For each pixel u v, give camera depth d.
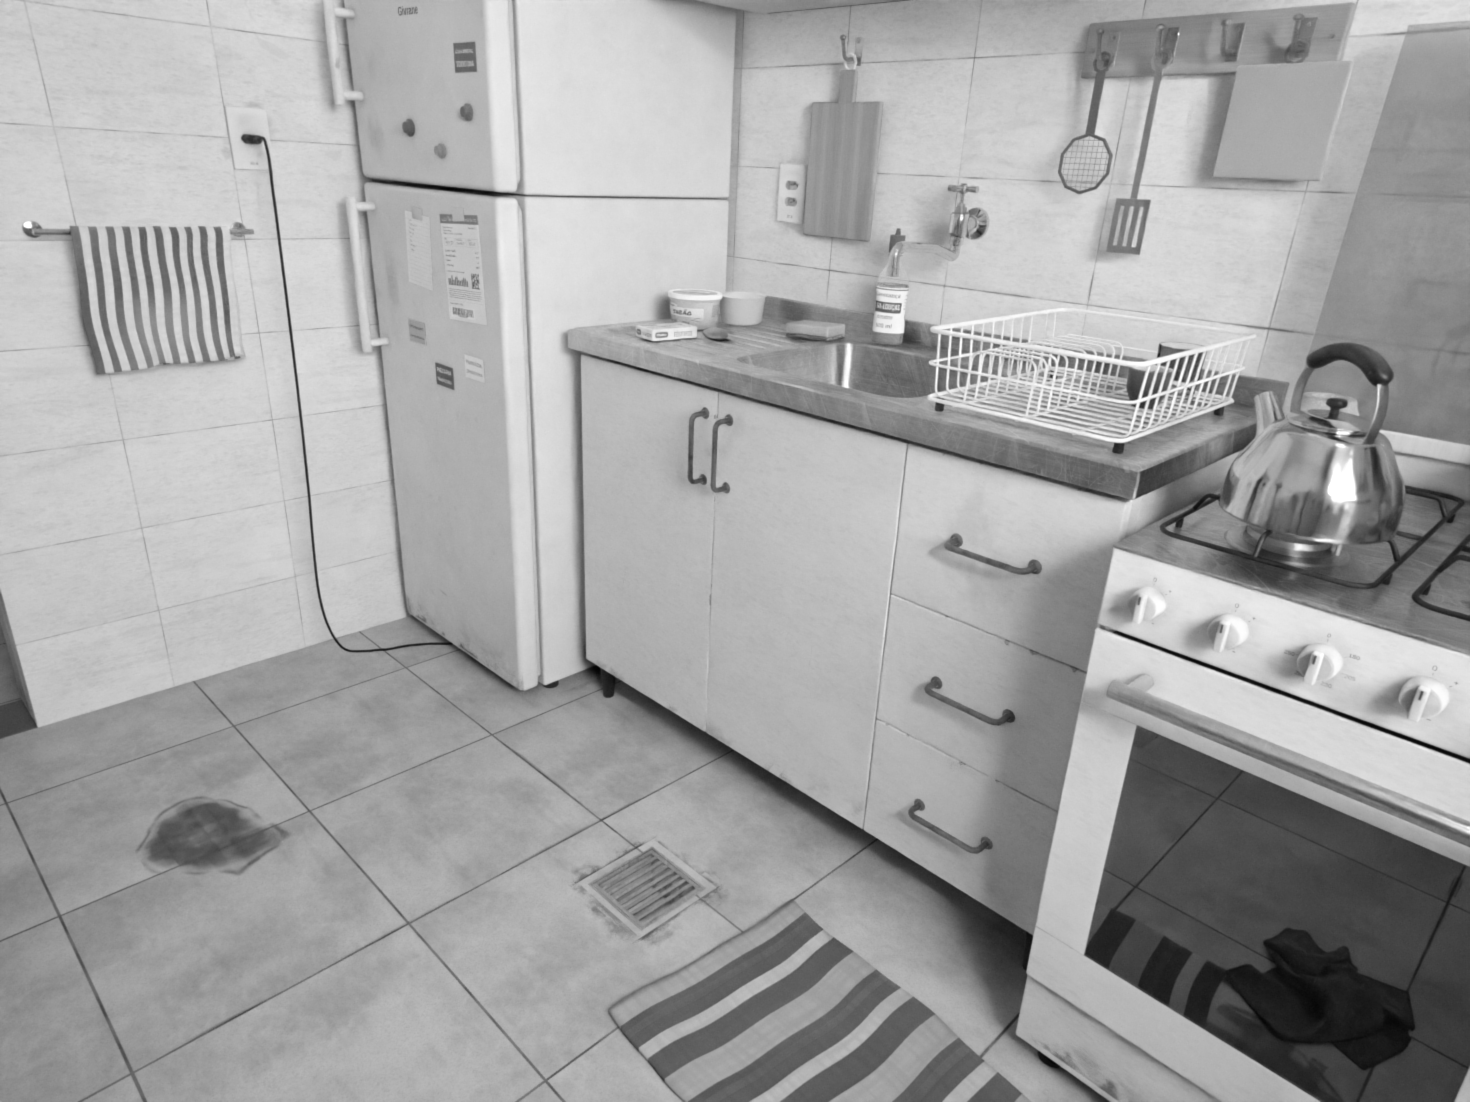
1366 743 0.963
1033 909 1.481
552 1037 1.413
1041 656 1.362
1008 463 1.302
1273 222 1.473
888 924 1.651
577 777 1.998
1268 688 1.037
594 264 2.010
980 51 1.735
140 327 1.935
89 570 2.066
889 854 1.818
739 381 1.633
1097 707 1.163
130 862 1.717
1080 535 1.274
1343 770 0.984
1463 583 1.039
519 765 2.028
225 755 2.020
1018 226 1.761
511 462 2.013
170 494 2.131
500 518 2.094
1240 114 1.432
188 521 2.174
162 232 1.917
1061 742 1.372
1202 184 1.530
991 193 1.783
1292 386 1.507
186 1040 1.389
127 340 1.926
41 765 1.967
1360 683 0.959
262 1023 1.419
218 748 2.042
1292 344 1.493
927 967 1.567
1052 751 1.387
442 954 1.548
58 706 2.104
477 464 2.109
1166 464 1.235
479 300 1.939
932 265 1.906
